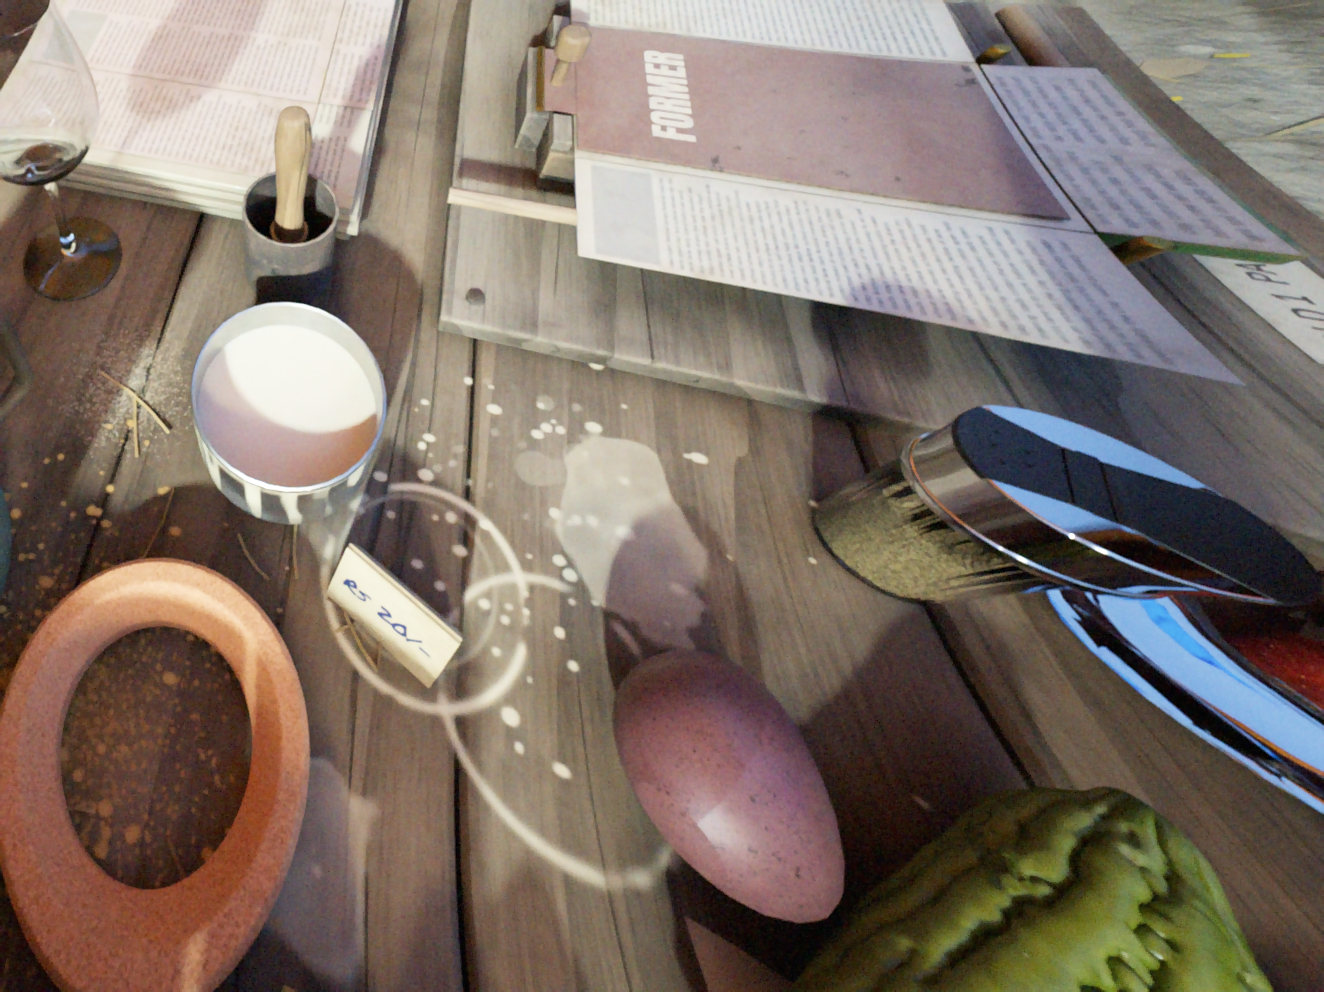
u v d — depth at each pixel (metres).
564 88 0.572
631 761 0.345
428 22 0.711
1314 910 0.380
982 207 0.491
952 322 0.447
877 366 0.471
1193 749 0.399
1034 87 0.552
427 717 0.386
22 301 0.545
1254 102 1.606
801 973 0.335
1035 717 0.397
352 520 0.444
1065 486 0.341
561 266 0.523
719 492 0.445
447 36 0.697
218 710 0.392
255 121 0.594
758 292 0.504
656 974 0.346
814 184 0.507
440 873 0.356
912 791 0.379
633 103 0.559
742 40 0.597
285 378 0.457
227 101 0.610
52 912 0.332
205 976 0.321
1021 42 0.586
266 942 0.347
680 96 0.560
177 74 0.633
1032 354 0.477
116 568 0.406
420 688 0.393
